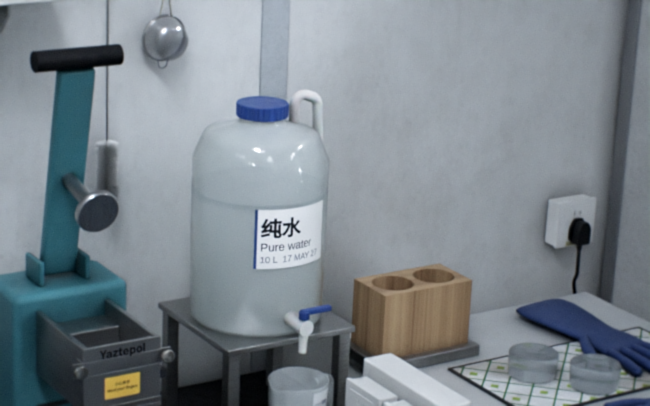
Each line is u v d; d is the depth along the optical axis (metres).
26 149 2.519
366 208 2.888
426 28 2.851
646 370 2.774
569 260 3.176
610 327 2.915
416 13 2.831
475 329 2.941
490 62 2.944
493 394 2.671
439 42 2.873
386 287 2.803
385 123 2.860
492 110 2.976
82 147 2.293
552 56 3.016
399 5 2.808
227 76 2.669
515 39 2.960
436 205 2.968
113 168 2.543
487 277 3.079
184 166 2.673
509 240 3.082
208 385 2.790
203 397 2.744
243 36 2.665
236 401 2.518
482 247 3.052
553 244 3.106
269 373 2.787
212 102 2.668
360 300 2.770
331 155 2.818
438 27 2.863
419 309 2.752
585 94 3.083
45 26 2.481
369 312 2.752
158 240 2.685
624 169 3.135
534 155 3.058
